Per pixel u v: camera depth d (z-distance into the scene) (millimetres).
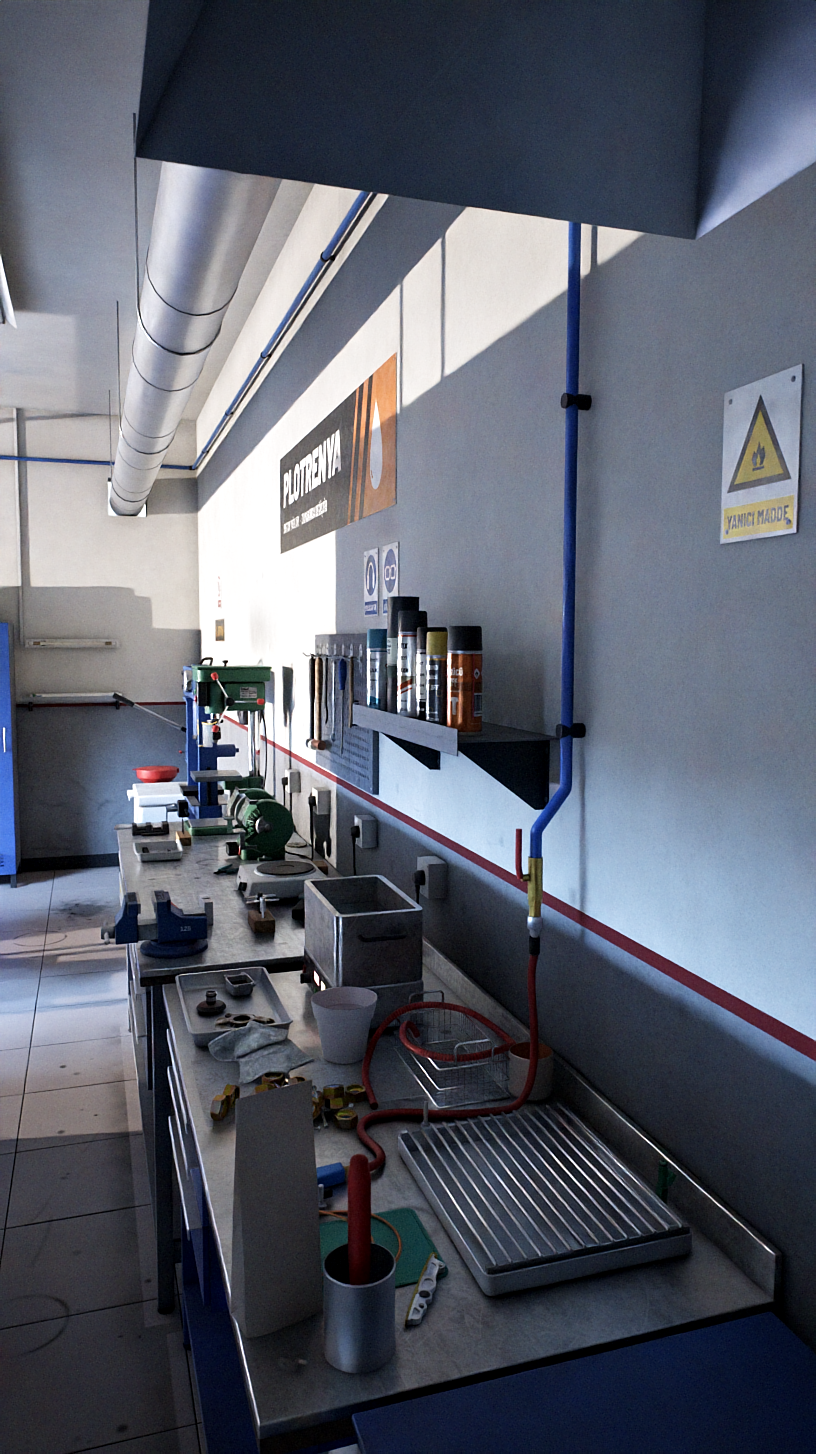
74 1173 3173
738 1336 1126
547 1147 1525
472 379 2157
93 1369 2323
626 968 1592
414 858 2626
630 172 896
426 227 2418
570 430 1653
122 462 5406
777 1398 1034
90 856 7395
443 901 2417
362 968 2044
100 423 7170
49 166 3407
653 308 1471
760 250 1237
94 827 7387
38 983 4920
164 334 3021
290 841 3935
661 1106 1502
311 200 3592
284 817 3531
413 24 772
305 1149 1212
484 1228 1379
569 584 1674
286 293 4064
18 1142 3367
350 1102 1761
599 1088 1687
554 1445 973
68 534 7164
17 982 4932
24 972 5081
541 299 1826
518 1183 1425
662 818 1481
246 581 5258
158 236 2441
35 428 7039
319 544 3602
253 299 4735
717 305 1323
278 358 4262
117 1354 2371
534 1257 1261
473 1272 1275
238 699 4094
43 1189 3080
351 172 843
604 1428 994
